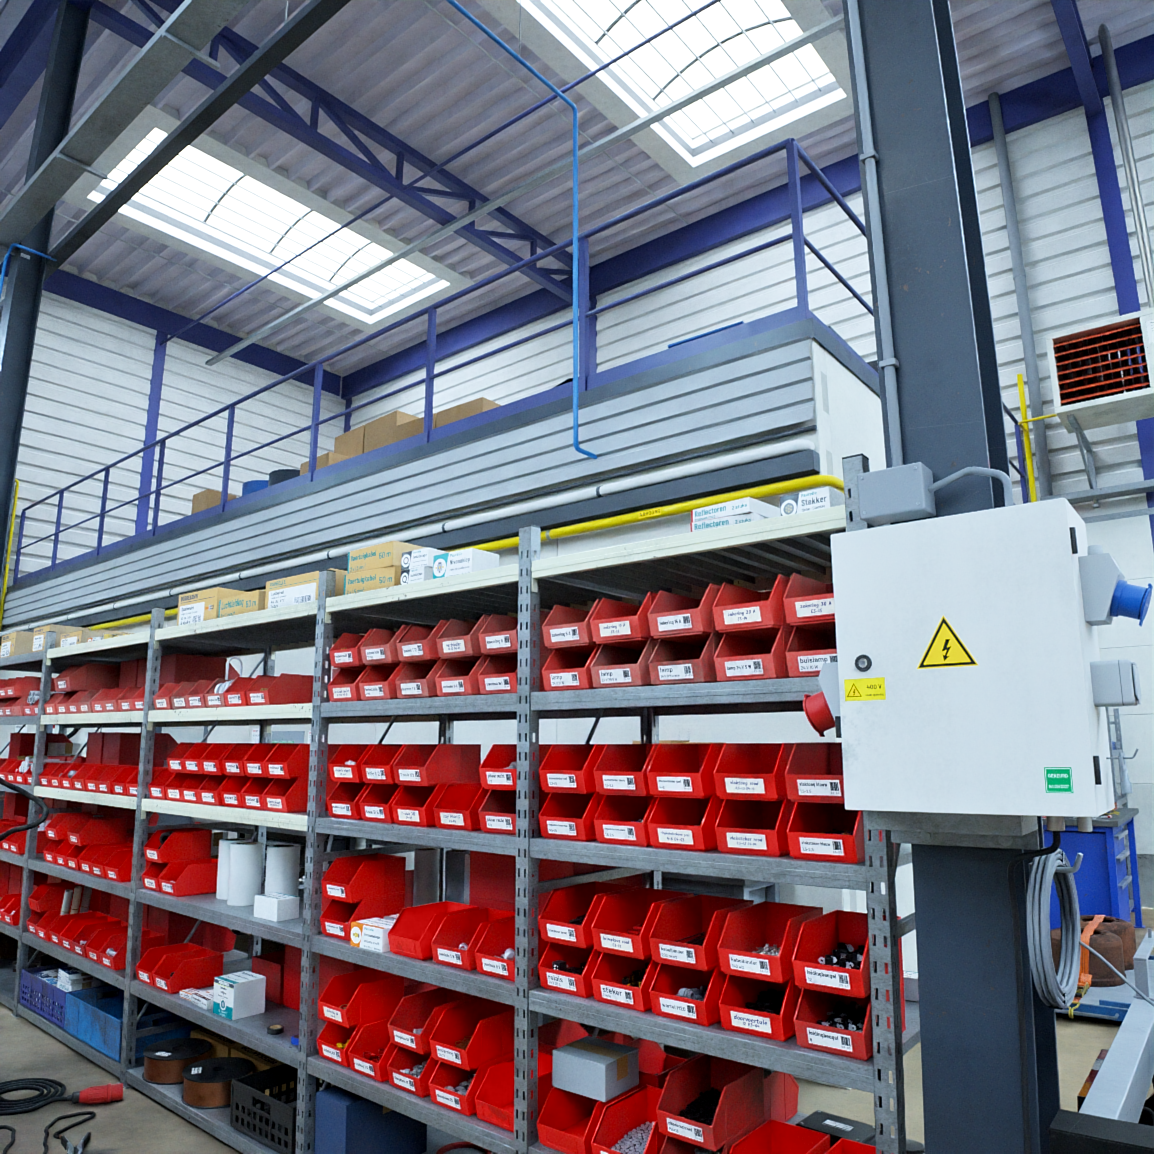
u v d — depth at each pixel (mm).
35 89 8716
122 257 11869
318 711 2885
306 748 3065
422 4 7823
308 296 12945
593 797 2173
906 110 1833
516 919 2205
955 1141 1481
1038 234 8386
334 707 2837
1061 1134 1129
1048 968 1372
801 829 1839
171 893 3421
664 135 9553
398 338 14416
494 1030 2361
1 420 6081
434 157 10006
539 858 2267
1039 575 1352
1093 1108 1404
